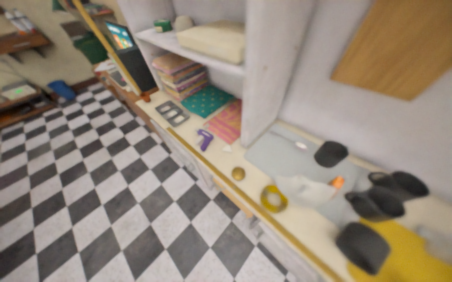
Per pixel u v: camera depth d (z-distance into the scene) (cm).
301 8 36.0
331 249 41.2
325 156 52.5
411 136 43.8
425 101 37.5
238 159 62.4
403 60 33.8
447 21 27.3
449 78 32.9
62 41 222.9
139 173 146.7
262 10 26.4
